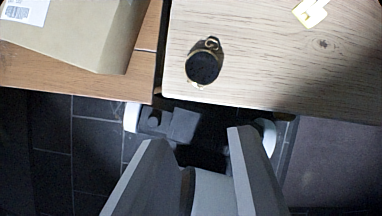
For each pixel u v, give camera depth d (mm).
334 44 173
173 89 177
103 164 904
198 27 168
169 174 57
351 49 174
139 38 376
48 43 250
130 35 332
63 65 380
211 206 252
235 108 874
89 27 249
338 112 185
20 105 838
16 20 241
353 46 174
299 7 133
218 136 693
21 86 385
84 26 248
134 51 380
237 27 169
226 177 309
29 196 923
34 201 929
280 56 174
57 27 247
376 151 931
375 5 166
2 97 828
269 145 696
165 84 177
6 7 236
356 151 926
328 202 972
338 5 167
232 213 251
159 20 372
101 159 899
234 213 252
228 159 733
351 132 905
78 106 855
